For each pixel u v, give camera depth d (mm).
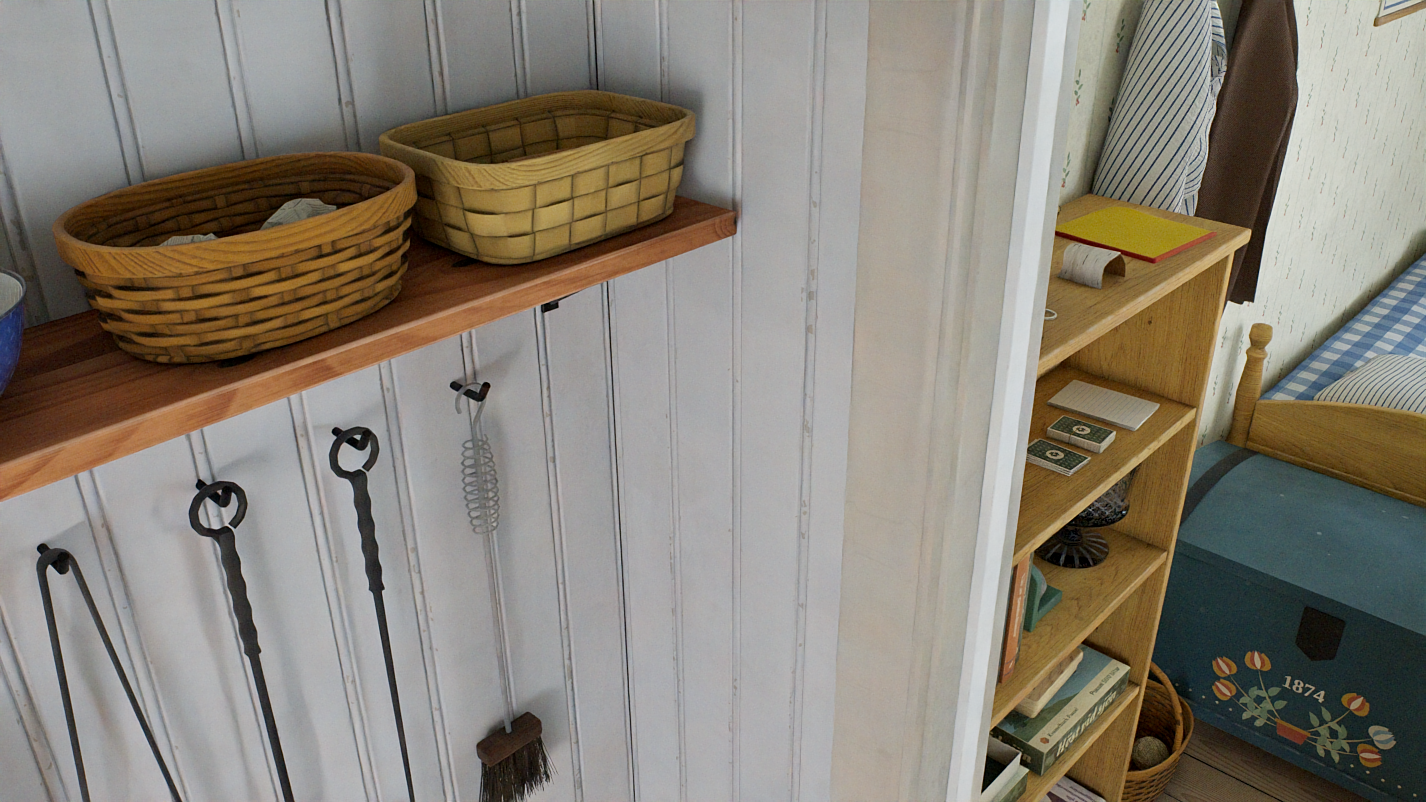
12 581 858
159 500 926
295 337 771
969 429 969
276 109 898
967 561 1047
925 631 1049
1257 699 2494
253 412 963
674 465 1246
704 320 1134
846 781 1197
